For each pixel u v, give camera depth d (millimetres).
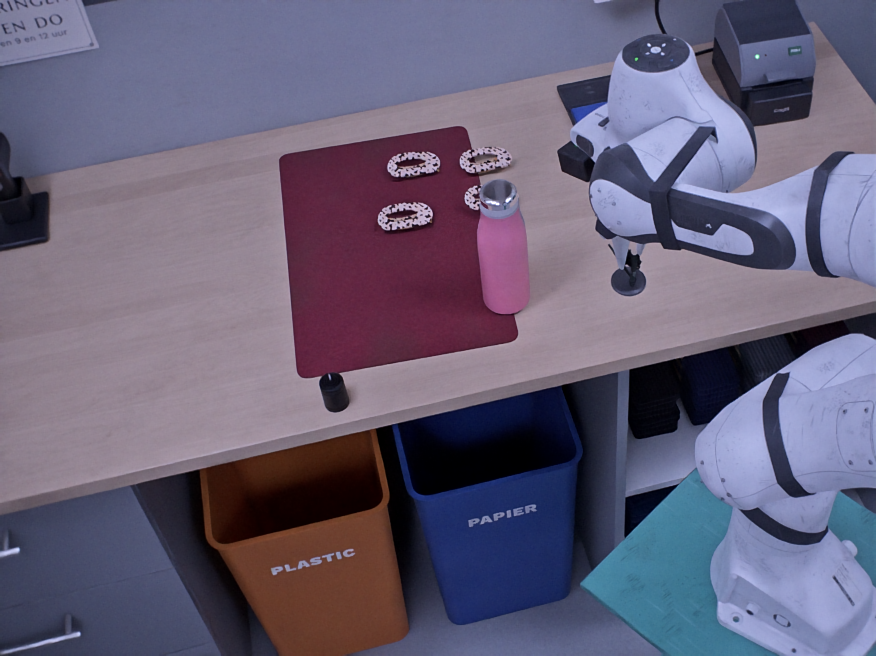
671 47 1196
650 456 2067
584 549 2515
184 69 1951
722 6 2017
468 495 2035
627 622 1477
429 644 2391
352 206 1929
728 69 2030
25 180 2024
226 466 2282
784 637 1439
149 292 1831
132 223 1938
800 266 1039
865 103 2035
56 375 1730
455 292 1790
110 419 1671
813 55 1969
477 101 2098
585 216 1889
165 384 1708
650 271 1802
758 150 1970
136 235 1918
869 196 970
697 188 1091
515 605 2401
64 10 1820
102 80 1928
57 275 1867
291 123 2083
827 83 2077
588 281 1795
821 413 1135
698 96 1174
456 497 2030
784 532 1315
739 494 1190
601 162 1163
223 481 2210
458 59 2070
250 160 2026
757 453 1171
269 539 1970
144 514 1719
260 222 1922
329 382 1627
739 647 1444
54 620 1862
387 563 2148
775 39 1957
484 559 2222
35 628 1865
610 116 1247
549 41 2089
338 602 2208
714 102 1179
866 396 1099
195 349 1749
